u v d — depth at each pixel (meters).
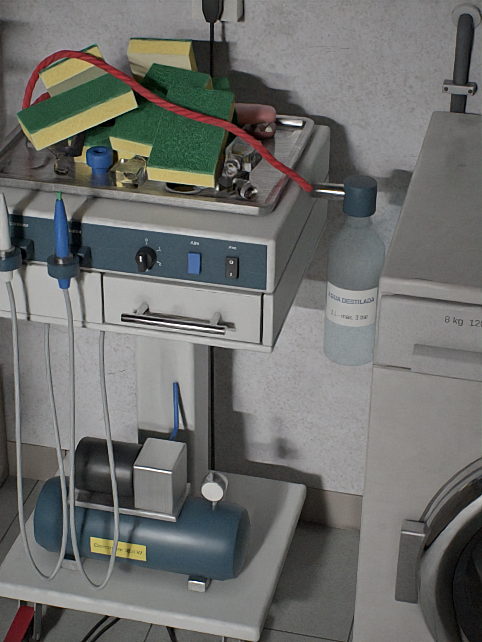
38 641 2.265
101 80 1.907
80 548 2.164
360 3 2.056
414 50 2.072
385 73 2.101
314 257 2.288
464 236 1.711
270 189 1.860
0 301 1.883
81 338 2.482
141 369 2.206
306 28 2.095
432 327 1.630
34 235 1.815
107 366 2.500
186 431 2.247
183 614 2.114
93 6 2.159
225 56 2.149
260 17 2.104
